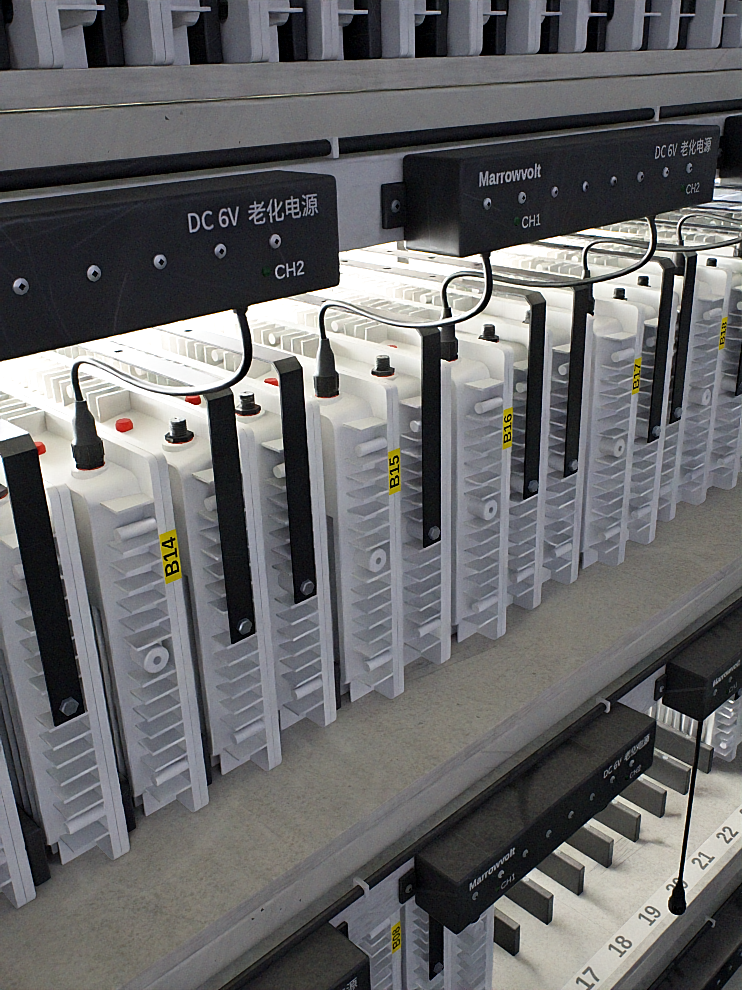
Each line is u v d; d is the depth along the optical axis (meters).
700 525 1.127
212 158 0.448
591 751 0.842
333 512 0.758
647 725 0.873
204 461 0.654
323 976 0.643
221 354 0.826
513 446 0.895
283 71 0.487
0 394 0.740
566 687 0.868
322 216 0.454
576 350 0.892
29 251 0.362
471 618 0.900
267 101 0.486
